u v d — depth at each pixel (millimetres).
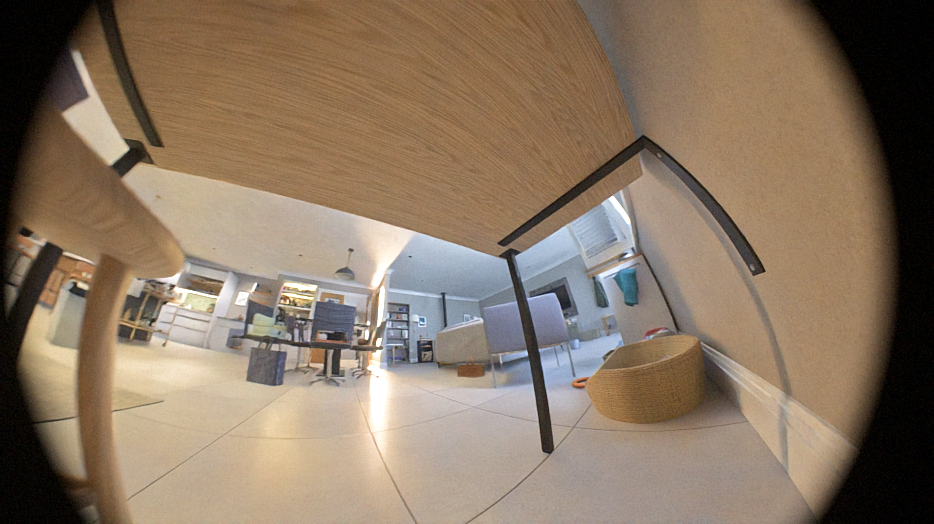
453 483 279
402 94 198
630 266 1060
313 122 202
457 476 305
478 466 340
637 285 1016
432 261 4181
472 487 260
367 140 255
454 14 109
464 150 297
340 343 1564
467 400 1003
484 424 618
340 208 386
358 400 1006
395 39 130
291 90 149
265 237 2575
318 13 79
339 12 86
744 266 102
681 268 394
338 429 539
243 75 100
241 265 3273
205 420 249
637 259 1044
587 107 207
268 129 183
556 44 132
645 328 906
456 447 455
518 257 4381
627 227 1282
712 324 253
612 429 333
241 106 133
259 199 1834
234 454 191
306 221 2462
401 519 168
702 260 236
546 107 219
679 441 156
